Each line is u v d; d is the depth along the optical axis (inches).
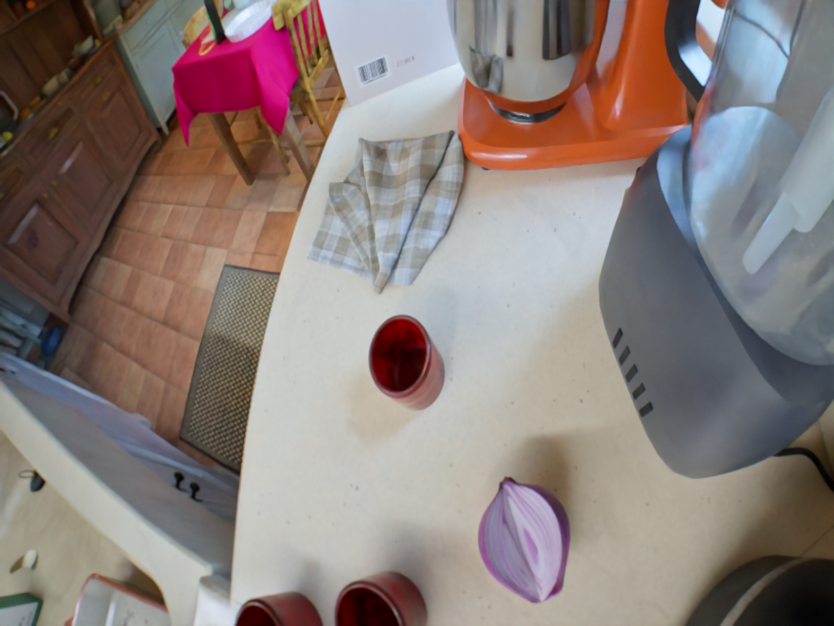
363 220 13.91
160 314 29.46
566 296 12.89
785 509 7.16
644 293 8.11
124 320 23.91
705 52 18.38
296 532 5.52
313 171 54.95
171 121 62.17
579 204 15.82
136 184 44.09
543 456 9.09
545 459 9.03
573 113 17.68
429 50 20.64
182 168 52.23
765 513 7.26
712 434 5.88
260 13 41.10
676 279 6.89
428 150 15.86
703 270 6.30
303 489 6.60
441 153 16.08
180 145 56.83
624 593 6.20
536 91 13.99
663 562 6.77
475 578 6.30
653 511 7.92
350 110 18.81
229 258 42.52
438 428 9.26
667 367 7.31
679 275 6.81
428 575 6.08
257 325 36.92
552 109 17.65
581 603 6.02
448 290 12.58
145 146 48.44
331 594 4.64
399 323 9.66
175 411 21.61
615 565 6.82
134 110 43.49
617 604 5.96
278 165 58.55
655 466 8.89
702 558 6.68
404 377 9.95
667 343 7.25
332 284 11.85
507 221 14.94
